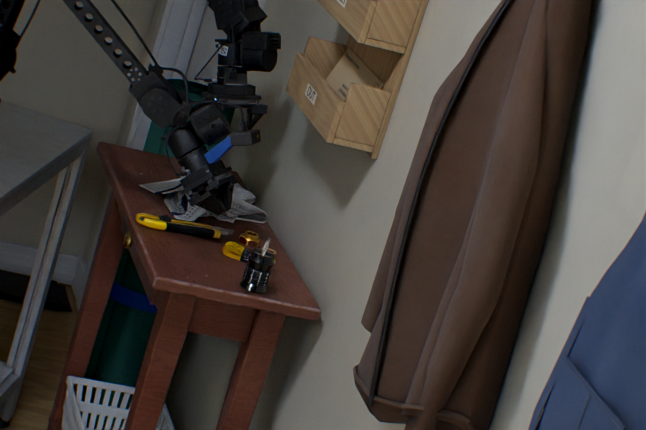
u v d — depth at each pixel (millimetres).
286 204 3690
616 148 2425
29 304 4295
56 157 3938
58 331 5047
